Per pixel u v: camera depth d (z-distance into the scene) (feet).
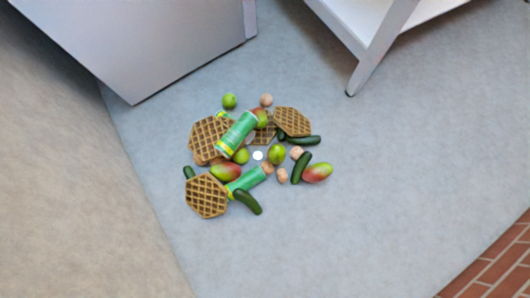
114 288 1.306
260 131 2.603
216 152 2.290
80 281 1.117
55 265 1.036
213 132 2.340
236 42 2.869
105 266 1.340
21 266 0.883
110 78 2.216
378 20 2.135
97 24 1.729
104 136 2.295
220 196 2.216
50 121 1.587
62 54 2.360
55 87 1.888
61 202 1.291
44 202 1.174
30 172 1.187
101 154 2.042
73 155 1.641
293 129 2.351
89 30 1.729
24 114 1.366
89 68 1.993
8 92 1.320
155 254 1.956
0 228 0.882
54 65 2.067
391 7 1.604
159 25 2.068
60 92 1.926
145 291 1.551
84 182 1.596
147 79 2.517
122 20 1.826
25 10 1.357
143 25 1.974
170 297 1.787
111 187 1.900
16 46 1.626
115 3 1.682
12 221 0.949
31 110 1.448
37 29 2.092
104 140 2.248
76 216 1.345
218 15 2.364
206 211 2.338
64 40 1.671
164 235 2.327
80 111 2.095
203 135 2.355
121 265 1.478
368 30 2.099
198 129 2.387
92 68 2.012
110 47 1.956
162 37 2.193
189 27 2.281
